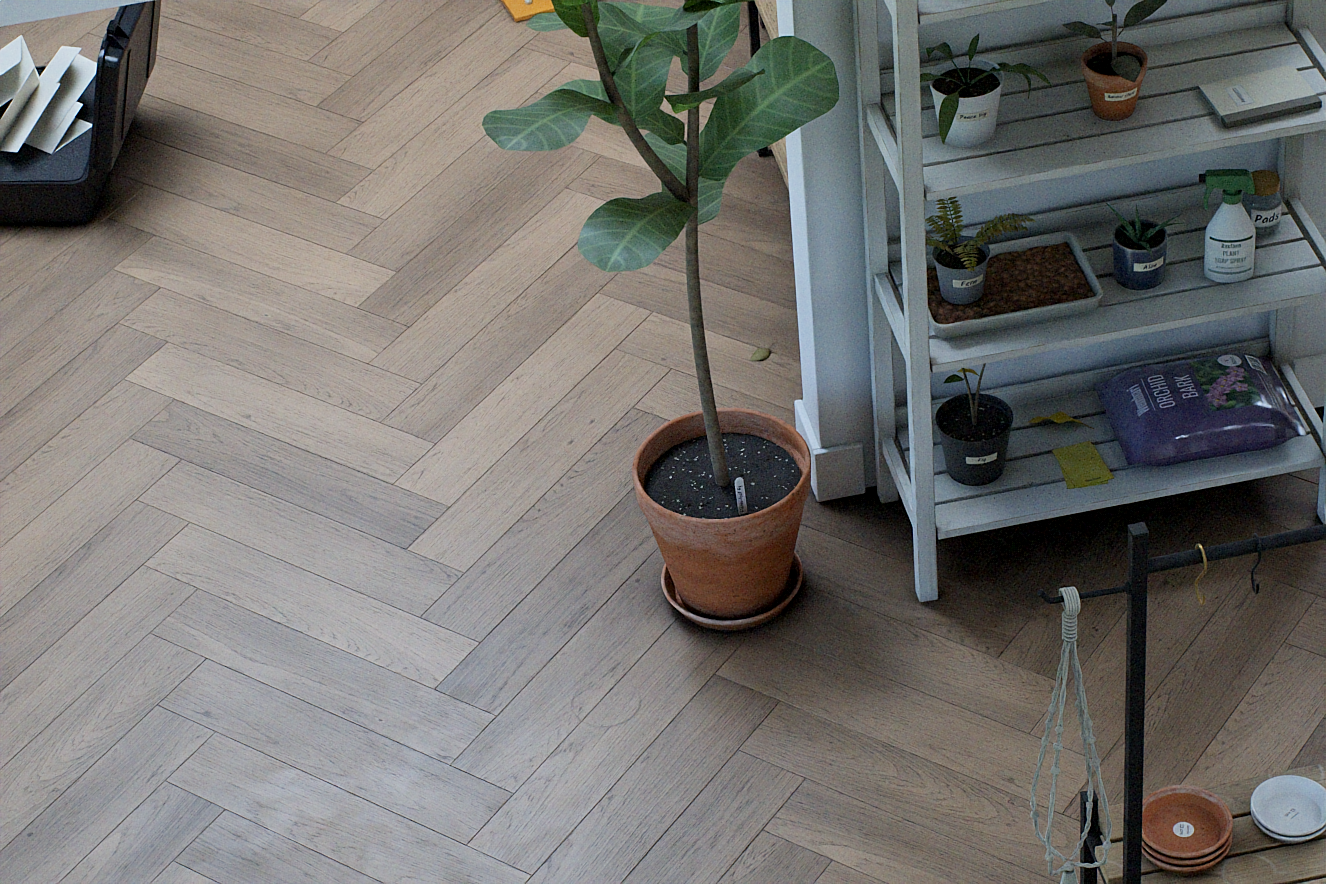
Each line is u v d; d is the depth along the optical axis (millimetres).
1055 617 5722
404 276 6699
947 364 5449
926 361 5434
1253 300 5508
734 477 5695
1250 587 5739
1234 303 5506
